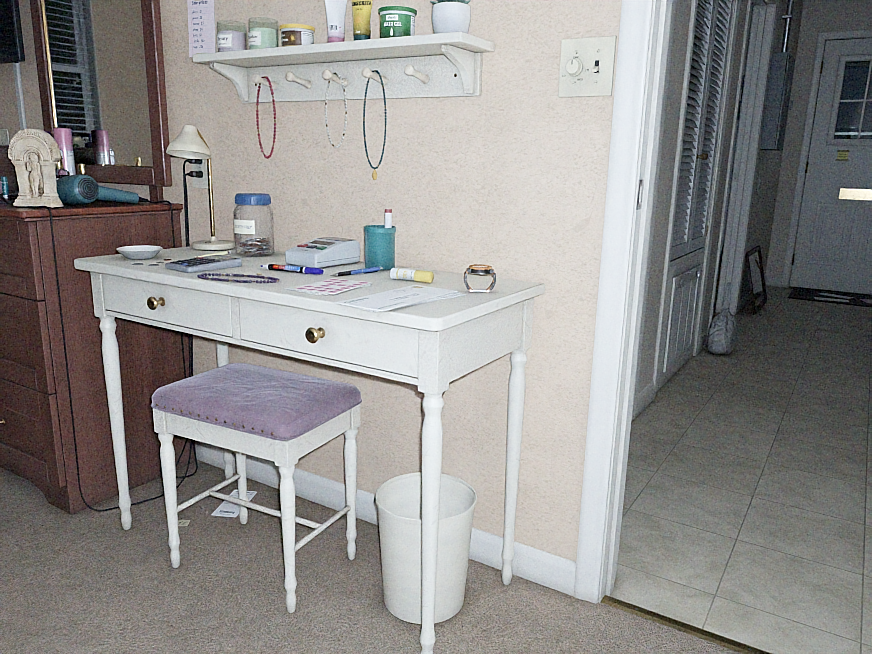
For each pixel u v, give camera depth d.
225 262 1.595
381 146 1.701
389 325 1.248
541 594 1.647
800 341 4.140
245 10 1.848
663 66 1.379
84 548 1.790
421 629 1.367
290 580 1.533
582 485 1.573
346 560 1.766
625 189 1.396
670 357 3.261
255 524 1.927
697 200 3.313
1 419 2.016
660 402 3.008
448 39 1.385
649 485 2.224
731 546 1.878
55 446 1.885
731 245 4.750
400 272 1.496
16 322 1.876
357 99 1.697
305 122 1.813
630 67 1.343
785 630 1.541
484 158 1.558
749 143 4.578
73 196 1.871
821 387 3.273
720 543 1.891
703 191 3.428
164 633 1.480
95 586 1.634
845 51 5.469
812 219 5.816
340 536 1.877
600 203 1.437
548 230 1.510
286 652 1.433
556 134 1.459
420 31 1.582
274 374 1.708
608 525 1.583
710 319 4.002
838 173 5.653
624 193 1.398
